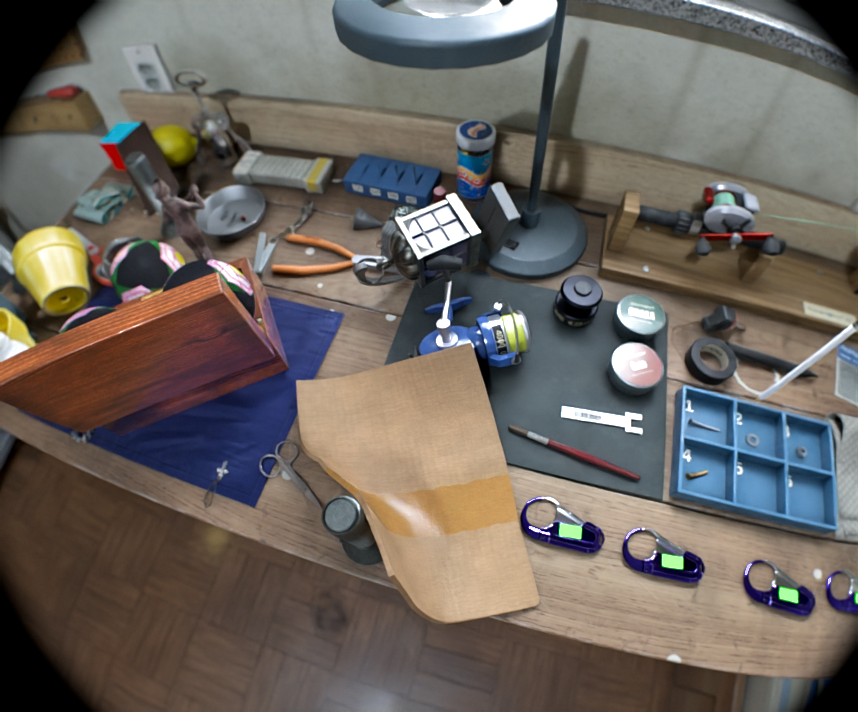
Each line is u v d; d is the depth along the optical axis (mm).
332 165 692
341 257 620
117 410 412
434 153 679
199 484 460
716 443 457
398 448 474
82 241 640
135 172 549
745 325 558
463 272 600
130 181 722
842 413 494
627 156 592
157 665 1072
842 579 400
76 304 572
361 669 1089
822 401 503
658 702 1031
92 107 768
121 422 467
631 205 539
